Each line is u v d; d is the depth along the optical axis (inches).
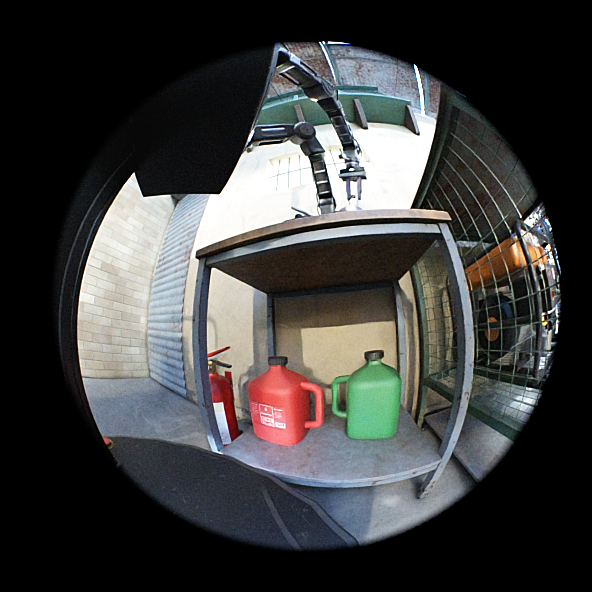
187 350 36.26
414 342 24.44
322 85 6.80
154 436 11.74
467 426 9.25
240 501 3.29
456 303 8.67
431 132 33.45
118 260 31.39
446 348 22.18
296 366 28.80
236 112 4.91
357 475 7.08
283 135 14.41
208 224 44.59
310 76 4.99
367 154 36.30
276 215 37.45
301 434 13.96
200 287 13.64
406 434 11.18
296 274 21.68
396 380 13.43
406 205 29.88
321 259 17.46
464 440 7.04
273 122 44.62
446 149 6.85
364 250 15.46
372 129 39.90
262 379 16.23
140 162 4.81
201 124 4.85
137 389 25.80
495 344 9.12
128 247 35.82
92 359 14.38
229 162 9.43
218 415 16.58
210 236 42.62
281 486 5.65
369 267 19.94
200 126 4.99
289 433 13.06
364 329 27.35
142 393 25.23
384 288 26.58
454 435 5.34
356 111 35.31
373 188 32.85
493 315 10.08
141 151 3.83
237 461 7.97
